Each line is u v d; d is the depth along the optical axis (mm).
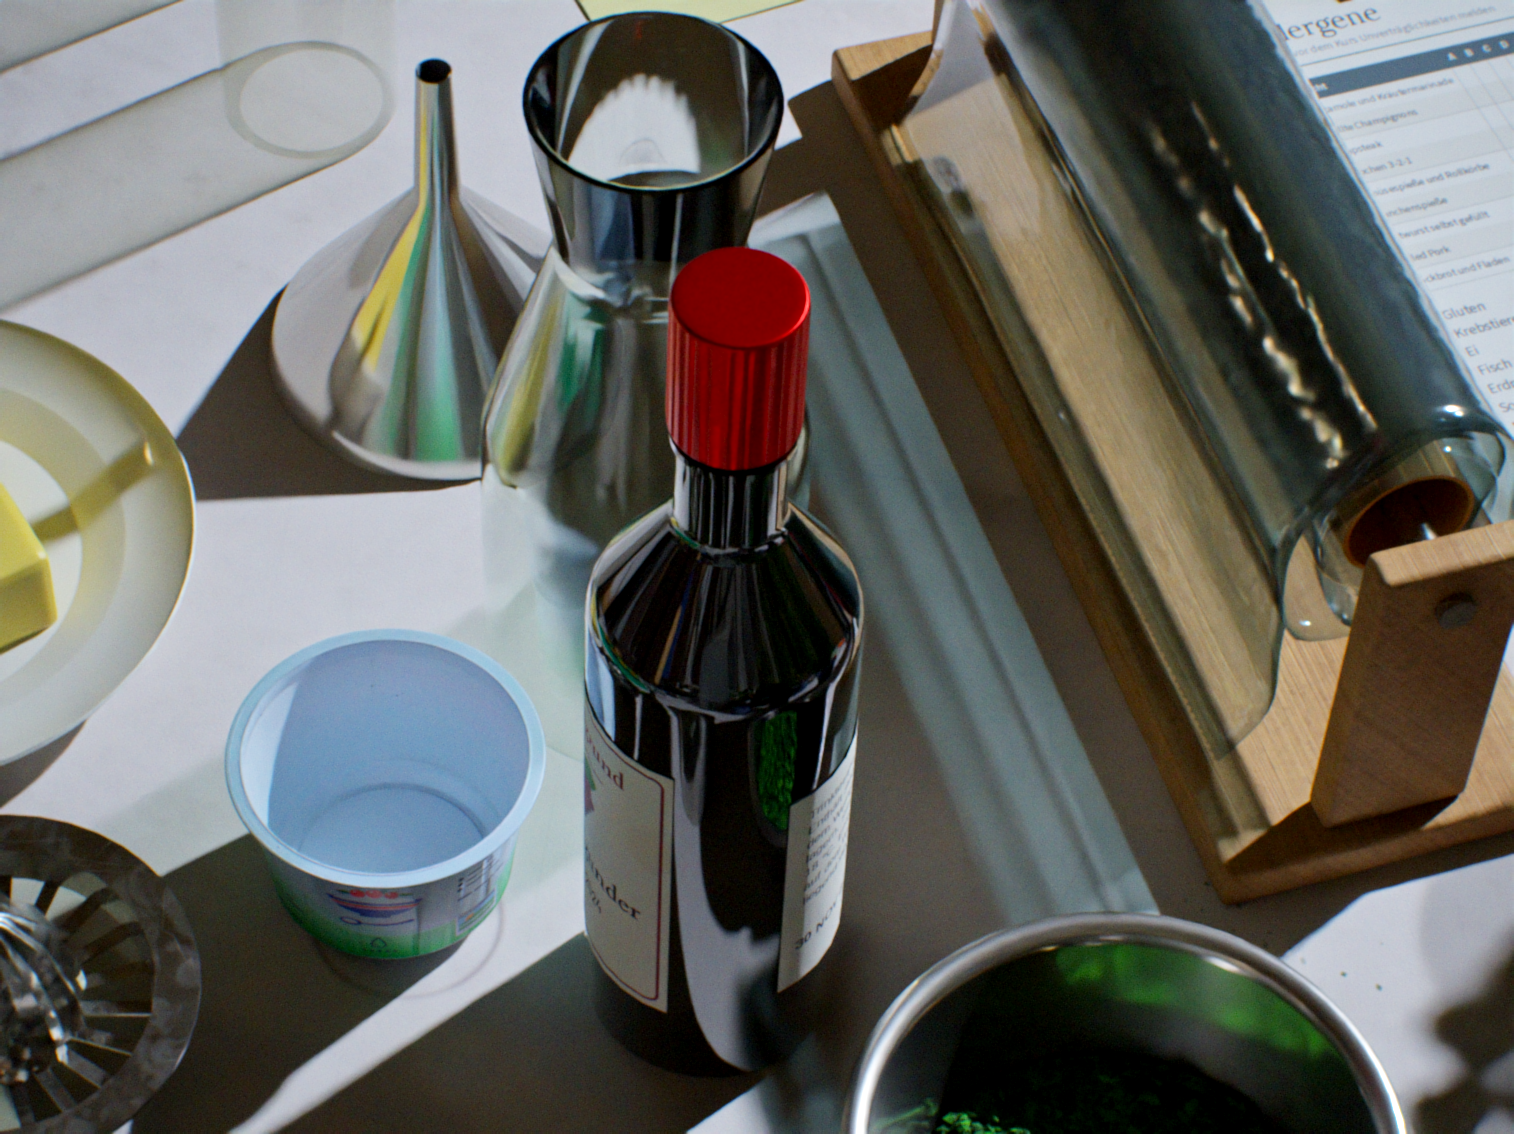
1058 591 1306
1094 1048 1169
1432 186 1424
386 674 1217
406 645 1208
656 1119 1175
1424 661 1172
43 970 1113
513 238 1323
